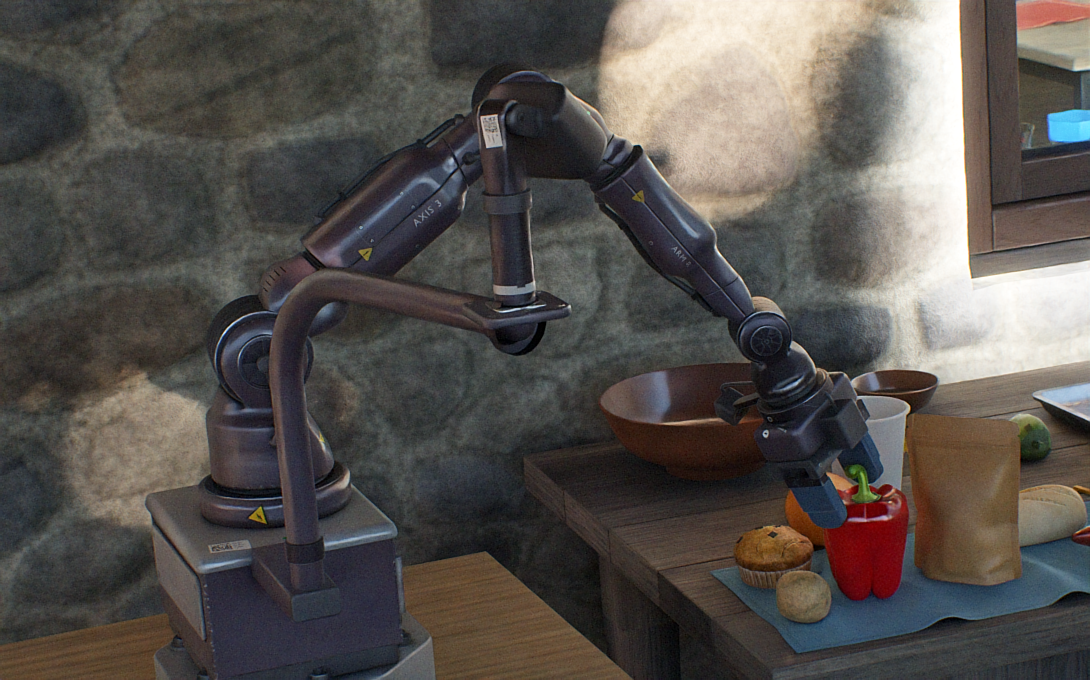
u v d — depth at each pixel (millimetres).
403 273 3010
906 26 3134
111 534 2971
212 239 2940
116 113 2876
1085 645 2464
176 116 2884
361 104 2958
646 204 2351
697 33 3057
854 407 2434
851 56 3112
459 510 3088
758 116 3085
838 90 3114
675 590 2592
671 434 2825
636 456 2996
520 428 3088
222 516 2312
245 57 2891
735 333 2409
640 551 2693
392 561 2302
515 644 2482
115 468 2955
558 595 3160
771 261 3142
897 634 2426
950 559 2535
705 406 3027
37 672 2507
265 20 2894
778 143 3103
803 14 3092
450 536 3102
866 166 3155
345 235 2290
